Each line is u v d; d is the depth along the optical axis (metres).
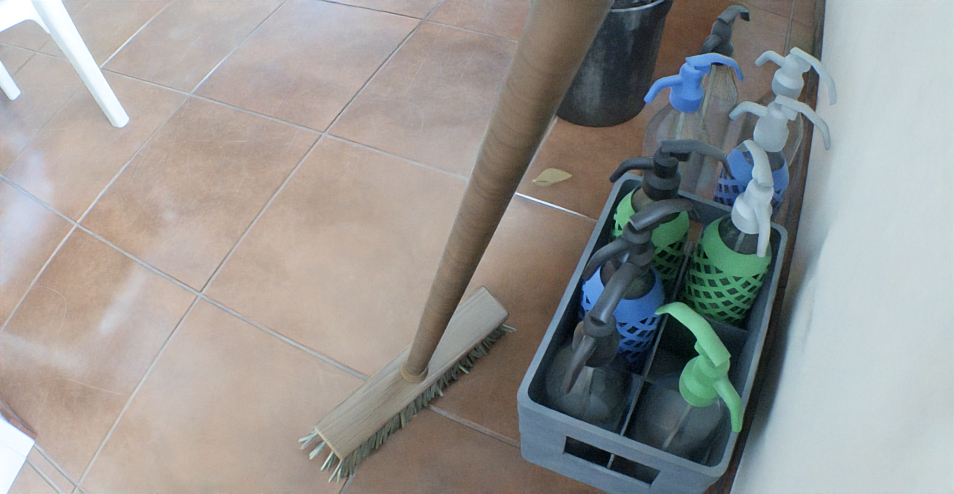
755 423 0.732
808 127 1.041
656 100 1.192
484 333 0.787
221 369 0.906
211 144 1.181
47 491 0.782
